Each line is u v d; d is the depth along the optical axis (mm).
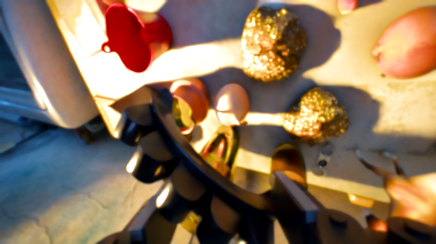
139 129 80
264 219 86
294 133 322
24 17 438
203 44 331
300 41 254
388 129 289
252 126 387
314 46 268
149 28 271
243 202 79
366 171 342
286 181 77
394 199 234
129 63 321
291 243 68
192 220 239
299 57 271
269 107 348
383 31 231
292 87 311
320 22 250
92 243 449
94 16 349
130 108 84
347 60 262
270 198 99
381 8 221
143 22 262
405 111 268
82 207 537
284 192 72
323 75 284
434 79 237
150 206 68
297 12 254
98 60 458
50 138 866
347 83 277
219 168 288
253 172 605
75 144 810
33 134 888
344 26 243
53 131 919
